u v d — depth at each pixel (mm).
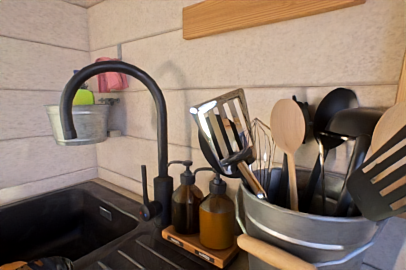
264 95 422
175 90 563
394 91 308
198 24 466
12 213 615
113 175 800
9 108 633
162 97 477
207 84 497
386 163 211
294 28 373
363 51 322
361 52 323
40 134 700
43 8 668
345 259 220
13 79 632
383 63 311
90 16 753
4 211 601
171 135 591
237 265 409
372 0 310
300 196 378
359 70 327
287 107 317
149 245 460
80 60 766
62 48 718
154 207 488
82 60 771
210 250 402
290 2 353
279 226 248
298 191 380
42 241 675
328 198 353
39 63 675
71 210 734
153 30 578
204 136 276
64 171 769
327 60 350
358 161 263
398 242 330
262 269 285
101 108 626
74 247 690
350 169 267
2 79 615
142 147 675
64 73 732
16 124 650
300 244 238
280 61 394
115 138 760
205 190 545
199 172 549
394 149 251
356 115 274
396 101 288
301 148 394
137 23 613
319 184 362
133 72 454
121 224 605
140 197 690
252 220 282
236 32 438
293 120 319
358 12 320
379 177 252
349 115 279
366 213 209
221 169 286
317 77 362
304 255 241
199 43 495
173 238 445
